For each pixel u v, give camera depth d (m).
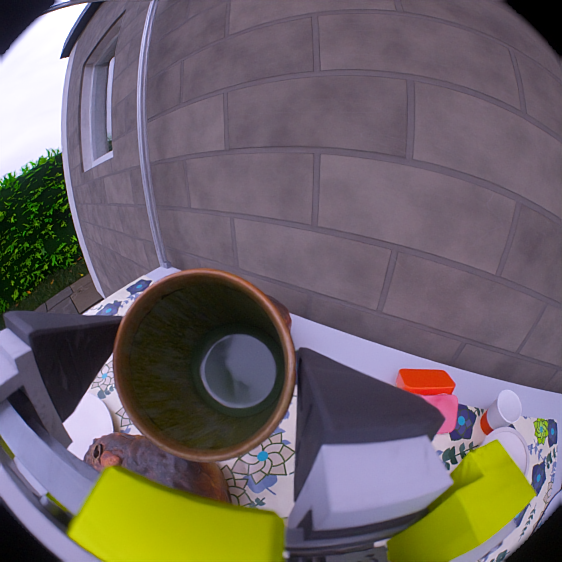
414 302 0.357
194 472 0.141
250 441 0.061
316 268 0.433
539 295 0.204
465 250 0.271
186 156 0.461
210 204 0.494
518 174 0.167
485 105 0.148
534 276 0.204
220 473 0.170
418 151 0.247
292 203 0.393
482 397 0.248
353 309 0.432
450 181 0.241
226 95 0.338
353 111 0.263
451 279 0.303
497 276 0.251
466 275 0.285
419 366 0.332
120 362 0.072
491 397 0.241
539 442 0.109
